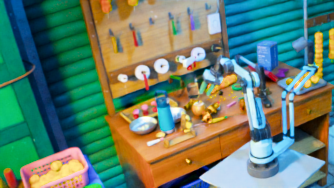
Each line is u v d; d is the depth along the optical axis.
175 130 2.352
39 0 2.137
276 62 2.902
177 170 2.289
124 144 2.455
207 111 2.417
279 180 2.151
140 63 2.480
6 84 1.924
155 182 2.242
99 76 2.387
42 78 2.316
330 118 3.877
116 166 2.918
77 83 2.482
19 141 2.136
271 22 3.075
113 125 2.452
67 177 1.925
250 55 3.117
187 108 2.496
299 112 2.609
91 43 2.261
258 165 2.167
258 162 2.137
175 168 2.275
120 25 2.317
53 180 1.942
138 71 2.461
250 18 2.961
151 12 2.384
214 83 2.337
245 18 2.936
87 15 2.173
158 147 2.229
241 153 2.358
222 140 2.370
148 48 2.481
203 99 2.622
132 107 2.548
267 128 2.076
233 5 2.843
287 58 3.321
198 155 2.324
